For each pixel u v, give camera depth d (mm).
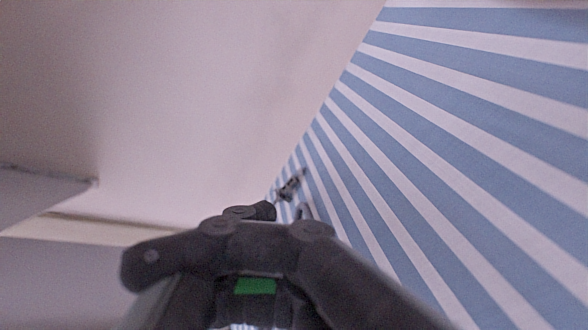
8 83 243
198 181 393
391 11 156
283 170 250
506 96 80
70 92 262
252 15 249
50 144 297
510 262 67
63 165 320
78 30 227
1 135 277
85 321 1023
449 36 109
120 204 391
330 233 70
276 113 337
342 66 309
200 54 264
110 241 436
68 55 238
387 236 108
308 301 69
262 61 283
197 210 442
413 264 93
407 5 143
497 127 80
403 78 128
